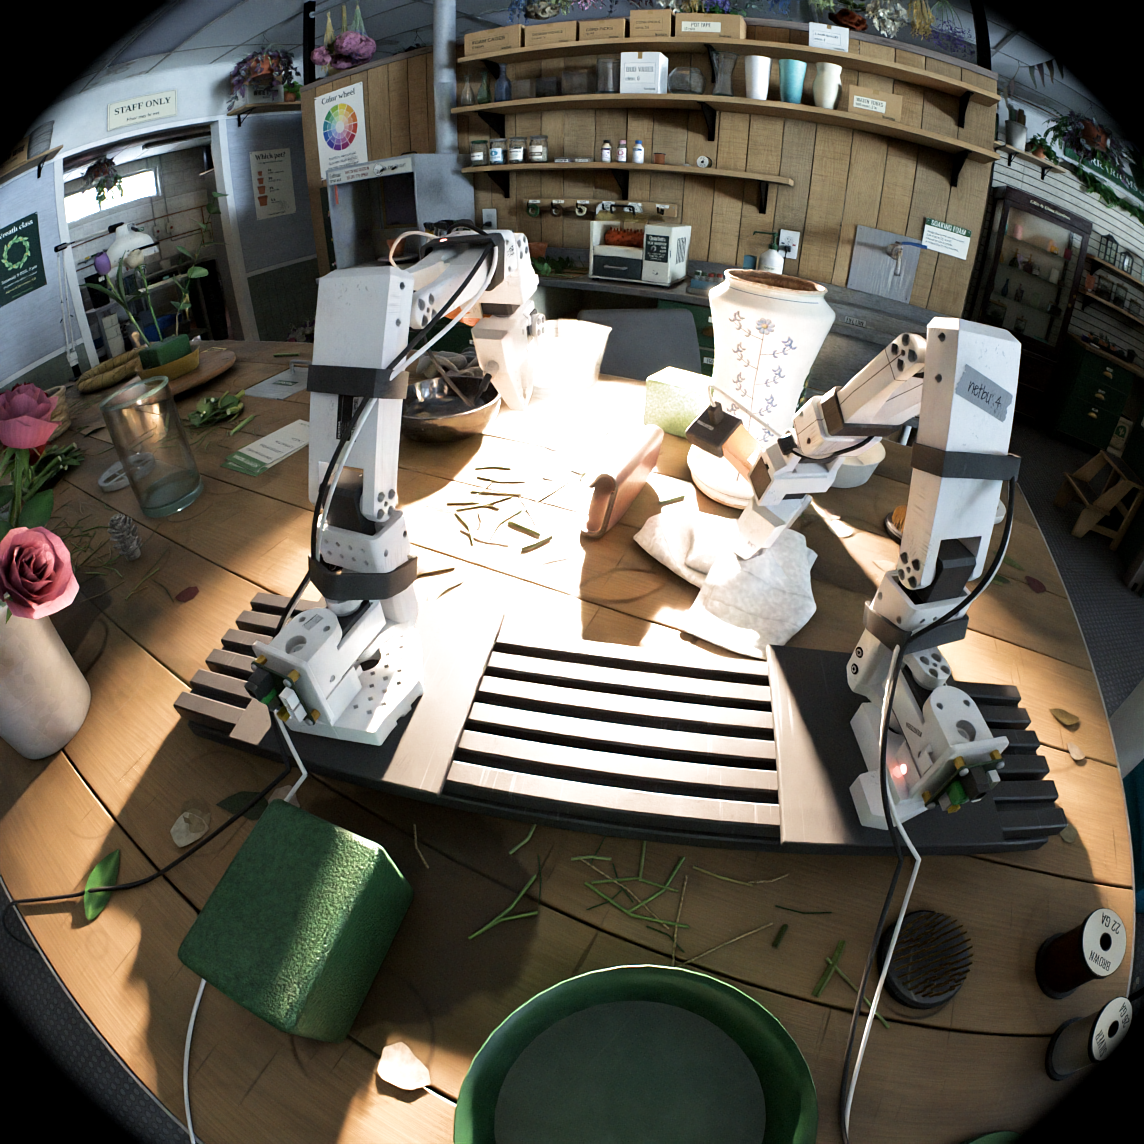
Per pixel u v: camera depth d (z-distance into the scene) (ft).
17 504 0.864
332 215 7.337
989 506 0.793
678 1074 0.691
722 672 1.249
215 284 15.185
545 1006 0.717
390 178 7.518
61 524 1.983
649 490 2.125
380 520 0.980
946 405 0.711
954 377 0.681
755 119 5.477
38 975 2.218
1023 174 8.578
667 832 1.022
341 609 1.022
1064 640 1.488
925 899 0.910
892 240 5.722
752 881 0.980
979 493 0.777
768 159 5.776
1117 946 0.579
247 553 1.795
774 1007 0.783
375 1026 0.747
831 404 1.019
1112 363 8.961
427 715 1.117
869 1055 0.680
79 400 3.574
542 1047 0.734
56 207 6.229
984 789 0.705
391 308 0.834
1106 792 1.022
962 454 0.729
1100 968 0.560
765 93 4.772
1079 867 0.881
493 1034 0.659
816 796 0.969
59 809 0.959
